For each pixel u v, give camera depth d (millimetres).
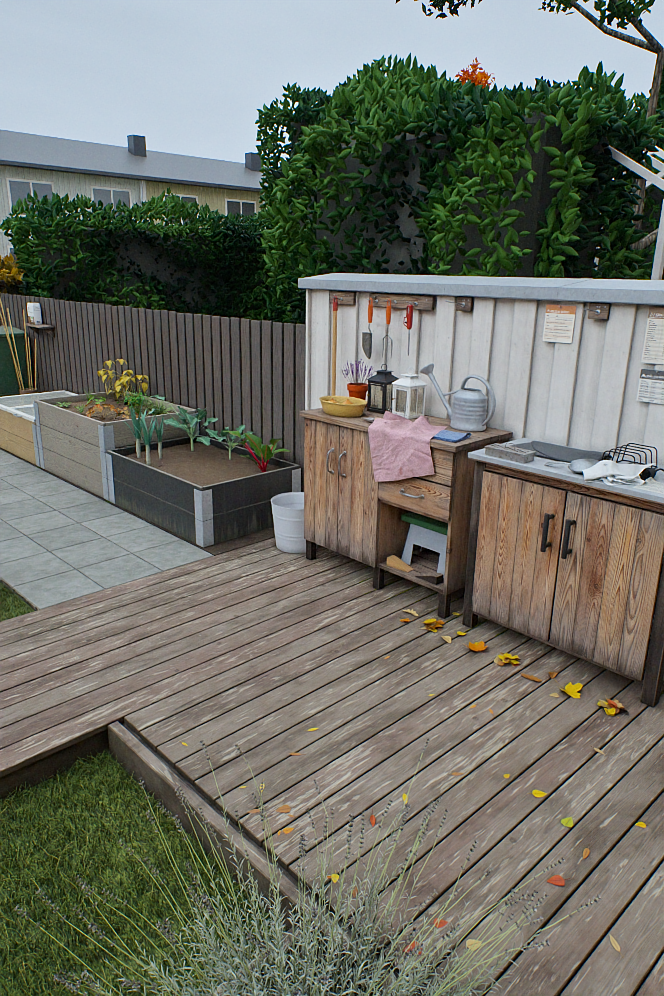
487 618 3424
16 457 6422
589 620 3008
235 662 3173
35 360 7525
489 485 3239
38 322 7396
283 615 3604
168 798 2465
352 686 3007
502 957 1782
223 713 2817
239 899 2128
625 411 3207
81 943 2021
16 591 3837
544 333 3385
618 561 2862
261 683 3017
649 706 2908
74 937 2023
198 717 2786
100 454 5235
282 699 2909
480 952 1858
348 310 4279
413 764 2542
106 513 5031
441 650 3300
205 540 4445
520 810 2339
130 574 4053
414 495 3546
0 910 2068
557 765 2552
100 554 4324
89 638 3357
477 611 3434
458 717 2811
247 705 2866
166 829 2423
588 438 3359
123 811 2499
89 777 2634
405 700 2915
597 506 2880
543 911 1978
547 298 3297
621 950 1872
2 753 2572
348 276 4392
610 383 3209
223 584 3942
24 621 3508
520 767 2539
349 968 1678
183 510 4541
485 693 2980
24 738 2656
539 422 3527
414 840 2209
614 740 2695
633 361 3138
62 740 2644
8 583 3921
